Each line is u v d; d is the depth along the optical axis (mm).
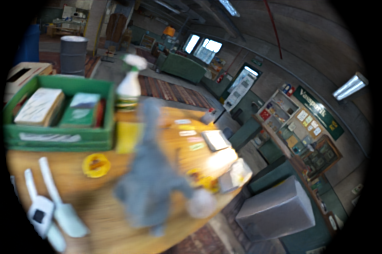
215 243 694
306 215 435
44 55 961
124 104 446
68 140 190
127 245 142
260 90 3242
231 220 975
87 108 286
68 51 800
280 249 688
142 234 183
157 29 5837
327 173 1358
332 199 867
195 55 6190
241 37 3357
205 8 2581
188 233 235
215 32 4721
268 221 702
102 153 289
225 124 3081
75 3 1938
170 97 2524
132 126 436
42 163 128
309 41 1193
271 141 2603
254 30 2724
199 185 390
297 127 2281
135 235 173
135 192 130
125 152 339
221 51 4501
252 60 3380
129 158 336
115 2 3258
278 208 661
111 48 2455
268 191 1040
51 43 1330
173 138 528
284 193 740
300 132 2199
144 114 187
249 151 2642
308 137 1951
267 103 2942
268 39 2612
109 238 134
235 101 1820
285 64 2456
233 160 646
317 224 478
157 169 157
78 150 224
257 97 3339
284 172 1109
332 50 762
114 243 130
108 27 1710
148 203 126
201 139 638
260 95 3250
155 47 4635
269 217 706
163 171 160
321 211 508
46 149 148
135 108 536
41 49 953
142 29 5398
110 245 121
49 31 1357
